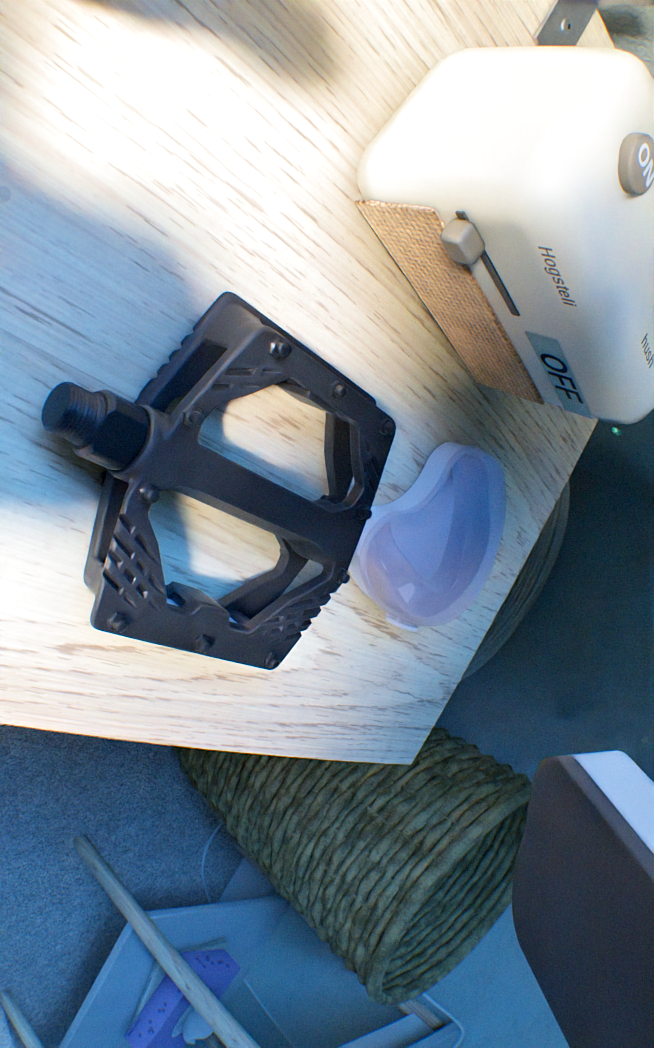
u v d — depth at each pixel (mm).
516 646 1288
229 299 214
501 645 1185
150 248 198
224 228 212
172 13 172
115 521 214
